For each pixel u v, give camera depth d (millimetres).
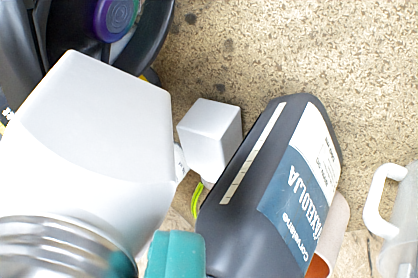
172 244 61
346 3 185
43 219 54
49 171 62
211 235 174
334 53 214
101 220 63
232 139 293
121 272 59
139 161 78
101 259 56
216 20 246
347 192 299
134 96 105
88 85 95
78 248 53
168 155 88
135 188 71
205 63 283
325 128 239
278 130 218
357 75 216
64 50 154
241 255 162
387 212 287
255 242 165
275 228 173
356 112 237
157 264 56
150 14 232
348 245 804
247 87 278
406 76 194
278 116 234
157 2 226
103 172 68
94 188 65
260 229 167
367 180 275
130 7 183
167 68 311
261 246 166
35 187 60
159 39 234
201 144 283
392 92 208
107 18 169
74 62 102
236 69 270
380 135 237
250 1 220
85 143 72
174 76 314
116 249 60
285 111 235
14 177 60
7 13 125
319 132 229
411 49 179
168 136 96
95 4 160
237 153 224
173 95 333
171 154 89
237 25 240
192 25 261
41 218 54
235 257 162
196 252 61
